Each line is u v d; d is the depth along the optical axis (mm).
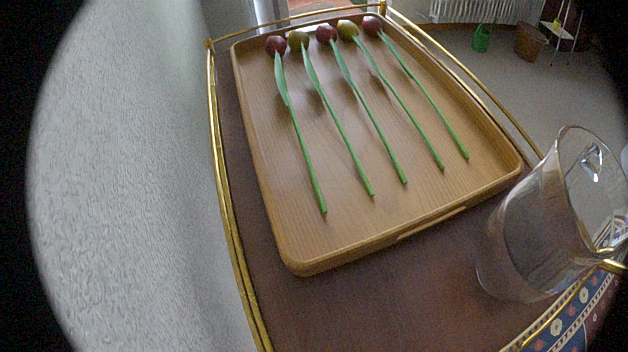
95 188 171
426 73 429
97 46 186
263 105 400
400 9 1567
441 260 274
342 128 351
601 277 750
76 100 152
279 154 349
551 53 1784
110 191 196
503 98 1371
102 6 182
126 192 228
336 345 235
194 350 239
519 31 1509
